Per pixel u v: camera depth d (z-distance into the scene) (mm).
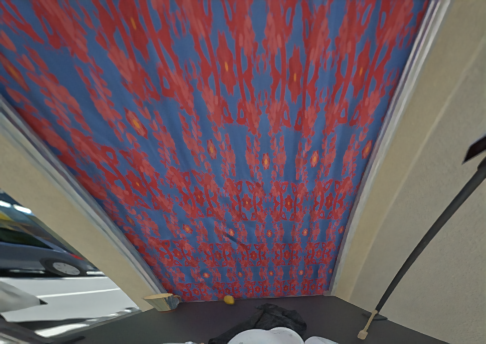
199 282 695
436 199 563
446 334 534
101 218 525
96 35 430
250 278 744
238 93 456
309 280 772
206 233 602
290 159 510
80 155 499
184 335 411
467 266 492
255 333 85
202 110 459
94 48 433
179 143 481
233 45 435
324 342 88
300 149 515
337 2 438
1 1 430
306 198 569
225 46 434
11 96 469
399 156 624
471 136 529
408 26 463
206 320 511
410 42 474
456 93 580
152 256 636
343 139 512
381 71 481
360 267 854
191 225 579
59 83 458
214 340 355
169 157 501
